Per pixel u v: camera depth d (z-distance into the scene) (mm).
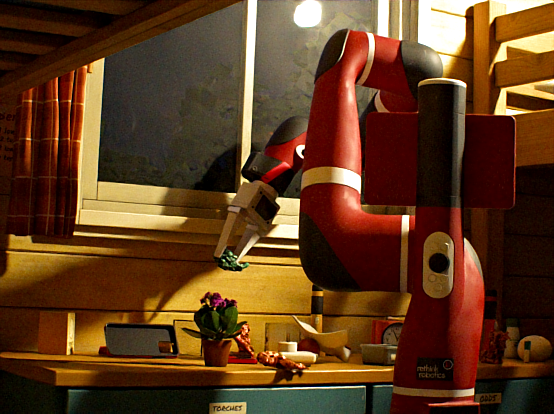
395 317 2737
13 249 2226
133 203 2420
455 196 1799
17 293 2223
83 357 2108
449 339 1752
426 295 1772
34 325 2239
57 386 1771
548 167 2909
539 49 2973
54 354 2139
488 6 2858
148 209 2396
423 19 2776
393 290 1887
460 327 1764
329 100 1981
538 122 2698
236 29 2493
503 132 1842
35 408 1859
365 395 2095
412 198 1851
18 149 2082
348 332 2655
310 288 2604
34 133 2081
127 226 2316
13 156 2166
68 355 2142
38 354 2122
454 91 1807
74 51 1567
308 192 1929
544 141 2676
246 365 2095
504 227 2946
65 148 2092
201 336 2052
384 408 2117
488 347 2440
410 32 2801
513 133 1842
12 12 1437
